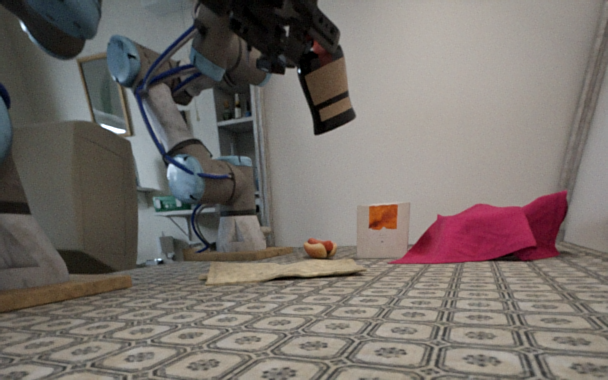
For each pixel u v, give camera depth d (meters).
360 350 0.224
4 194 0.426
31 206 1.313
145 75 0.690
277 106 1.110
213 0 0.398
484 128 0.941
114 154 1.398
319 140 1.099
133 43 0.728
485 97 0.919
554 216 0.581
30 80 2.498
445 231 0.644
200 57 0.658
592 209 0.730
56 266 0.471
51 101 2.498
